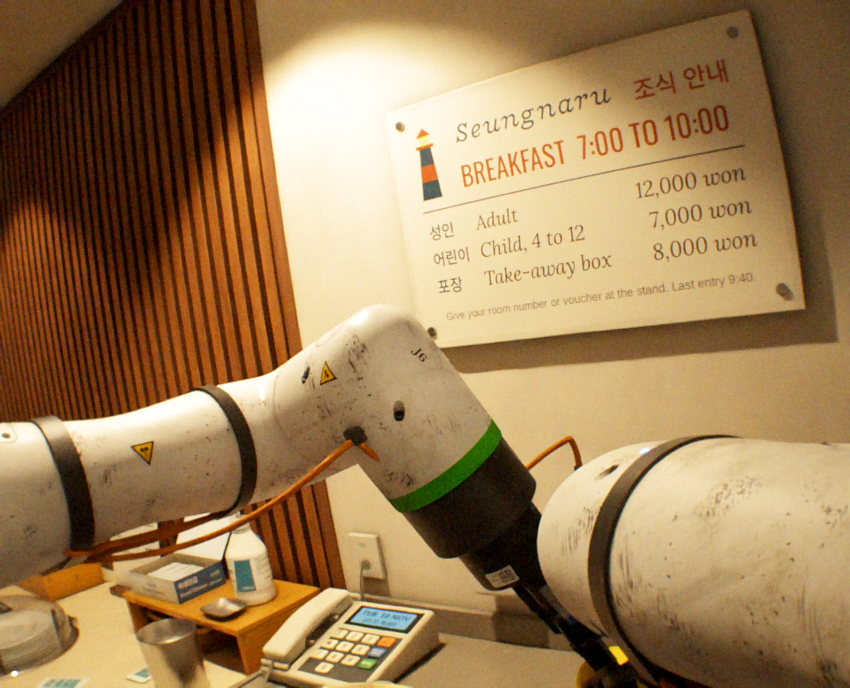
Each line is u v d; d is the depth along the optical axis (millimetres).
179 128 1324
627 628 276
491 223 943
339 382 525
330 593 1107
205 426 552
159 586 1242
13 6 1258
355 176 1083
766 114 717
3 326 1962
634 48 791
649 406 871
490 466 544
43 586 1537
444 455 529
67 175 1607
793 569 186
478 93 923
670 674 286
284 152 1163
